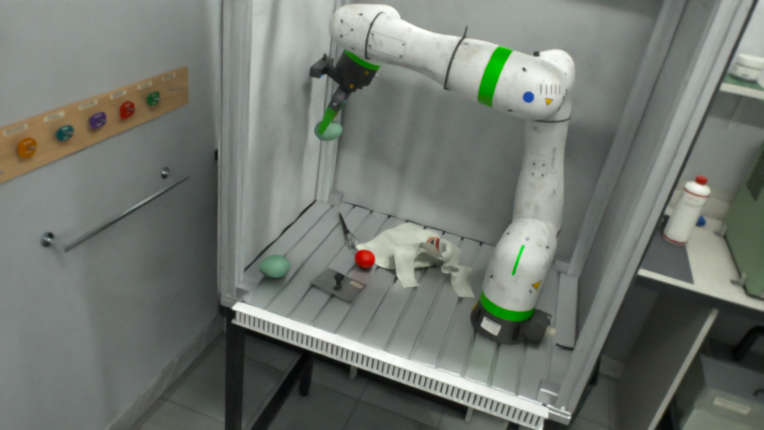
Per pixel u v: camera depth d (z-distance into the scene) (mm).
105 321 1772
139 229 1802
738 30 839
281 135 1491
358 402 2310
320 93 1674
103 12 1419
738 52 1968
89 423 1843
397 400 2349
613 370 2644
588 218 1617
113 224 1679
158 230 1900
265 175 1473
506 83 1158
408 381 1302
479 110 1627
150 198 1682
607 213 1560
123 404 1997
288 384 2051
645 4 1388
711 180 2172
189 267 2155
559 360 1374
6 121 1251
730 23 845
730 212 2075
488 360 1338
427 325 1415
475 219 1779
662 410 1991
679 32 1307
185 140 1900
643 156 1301
